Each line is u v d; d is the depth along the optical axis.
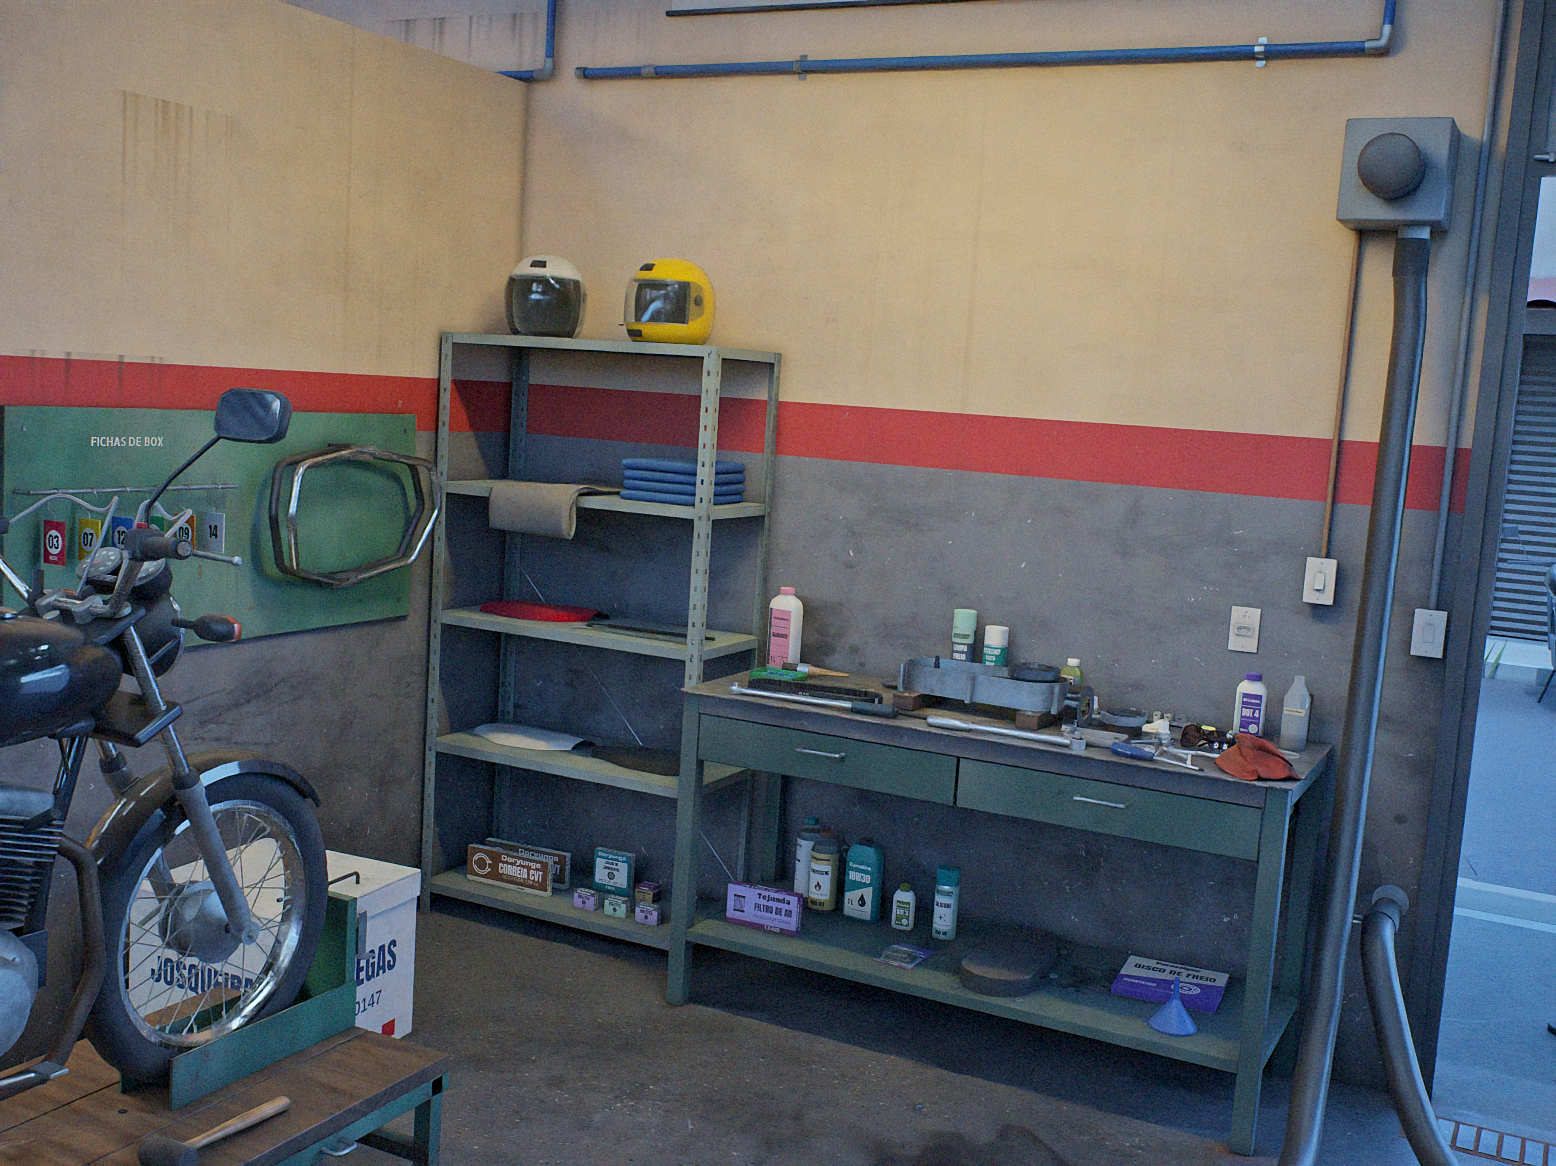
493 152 5.028
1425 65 3.957
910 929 4.546
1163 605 4.354
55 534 3.678
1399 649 4.091
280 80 4.214
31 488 3.663
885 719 4.136
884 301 4.650
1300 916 4.197
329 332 4.478
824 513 4.789
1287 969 4.222
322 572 4.418
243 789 3.122
